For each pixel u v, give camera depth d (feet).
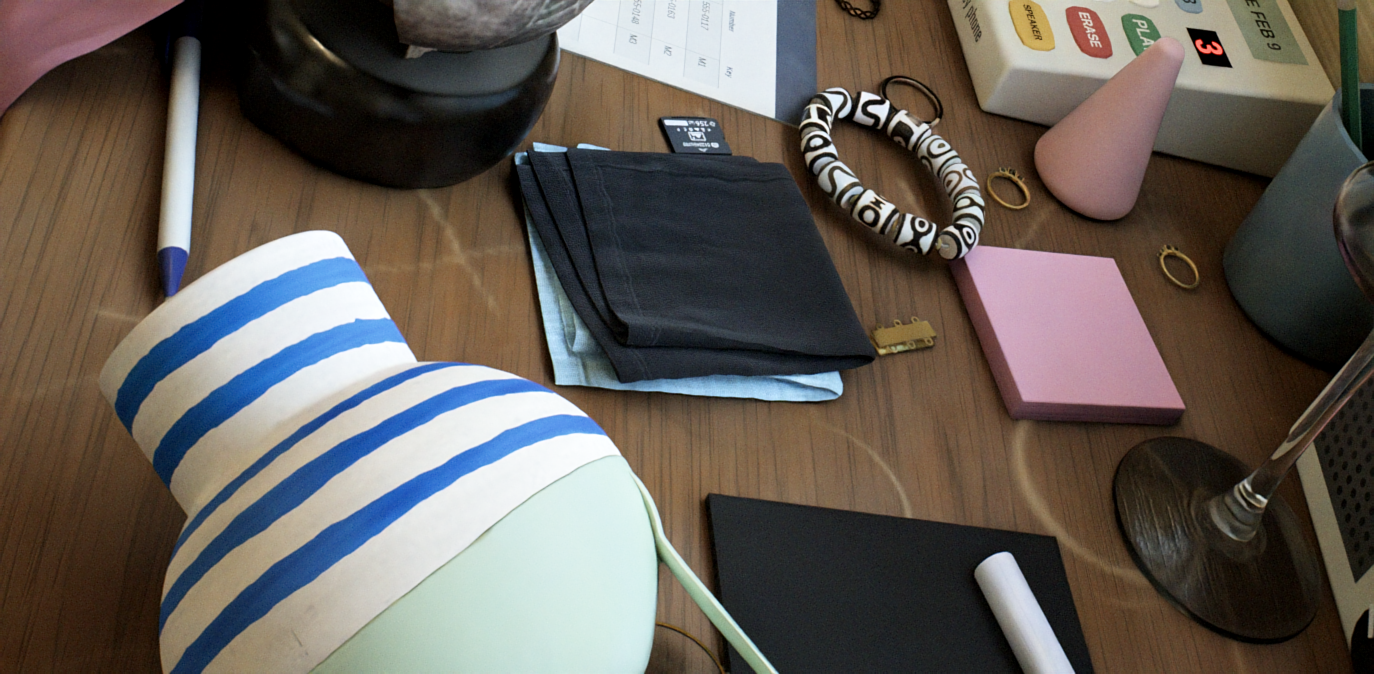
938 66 2.752
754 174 2.327
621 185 2.202
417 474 1.359
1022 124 2.737
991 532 2.075
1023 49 2.694
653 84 2.419
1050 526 2.143
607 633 1.406
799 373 2.100
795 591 1.890
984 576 1.993
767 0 2.673
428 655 1.311
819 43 2.658
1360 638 2.109
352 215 2.017
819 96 2.496
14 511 1.594
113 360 1.458
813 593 1.899
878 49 2.714
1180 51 2.545
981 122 2.693
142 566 1.609
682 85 2.438
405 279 1.984
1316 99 2.842
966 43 2.795
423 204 2.077
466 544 1.340
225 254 1.901
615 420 1.969
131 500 1.651
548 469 1.409
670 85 2.431
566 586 1.374
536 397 1.480
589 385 1.981
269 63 2.000
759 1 2.662
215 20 2.145
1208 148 2.856
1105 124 2.579
